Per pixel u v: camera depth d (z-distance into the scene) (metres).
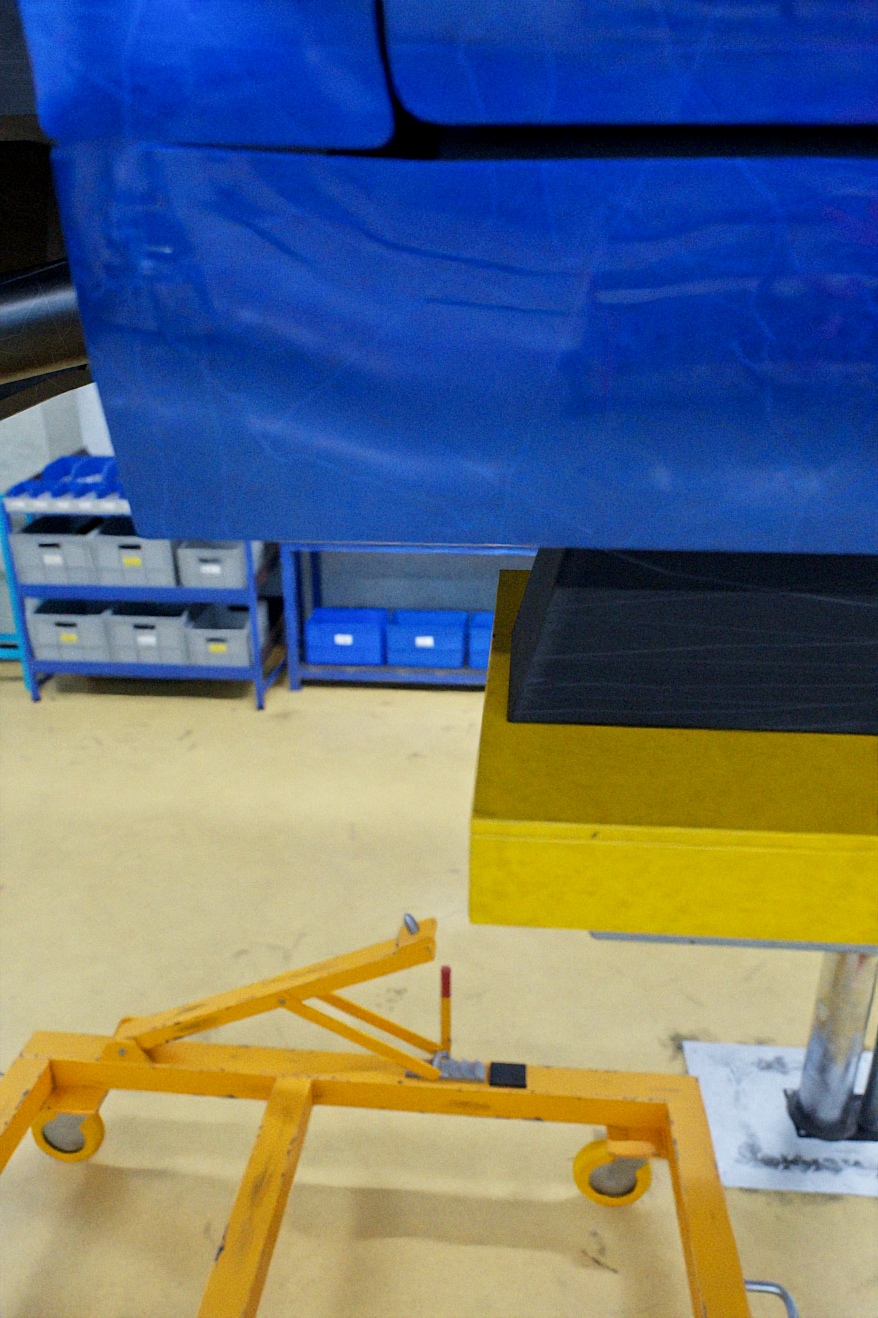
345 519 0.291
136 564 4.347
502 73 0.214
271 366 0.254
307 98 0.219
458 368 0.254
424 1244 1.894
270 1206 1.651
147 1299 1.783
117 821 3.531
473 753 4.095
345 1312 1.761
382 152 0.328
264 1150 1.765
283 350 0.251
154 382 0.258
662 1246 1.888
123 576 4.381
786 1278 1.821
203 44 0.211
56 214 1.112
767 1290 1.538
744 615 0.329
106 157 0.221
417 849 3.343
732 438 0.260
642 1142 1.875
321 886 3.121
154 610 5.024
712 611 0.330
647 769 0.318
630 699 0.345
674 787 0.305
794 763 0.322
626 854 0.285
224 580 4.342
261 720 4.440
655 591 0.329
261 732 4.308
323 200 0.231
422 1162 2.084
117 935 2.867
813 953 2.780
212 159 0.223
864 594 0.323
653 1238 1.905
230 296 0.242
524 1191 2.012
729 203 0.227
